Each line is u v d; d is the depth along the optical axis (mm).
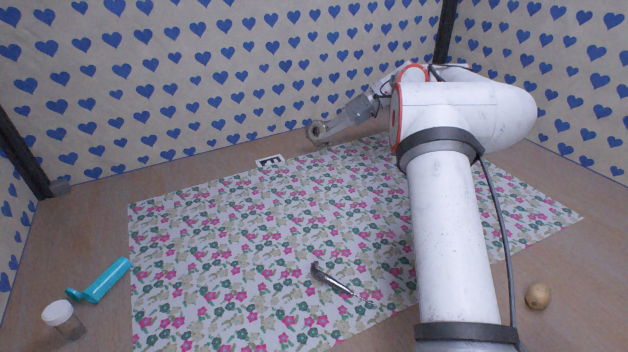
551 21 985
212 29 966
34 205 940
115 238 841
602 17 875
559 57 993
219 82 1055
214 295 694
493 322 372
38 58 831
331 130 1031
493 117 490
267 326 636
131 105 979
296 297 684
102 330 644
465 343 352
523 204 890
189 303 681
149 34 905
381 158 1092
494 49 1171
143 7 868
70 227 879
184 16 918
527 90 1107
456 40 1303
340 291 692
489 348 345
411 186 484
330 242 802
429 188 453
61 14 806
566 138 1040
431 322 379
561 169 1014
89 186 1023
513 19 1082
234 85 1081
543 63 1038
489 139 505
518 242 784
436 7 1264
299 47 1109
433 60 1387
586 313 640
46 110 895
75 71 877
